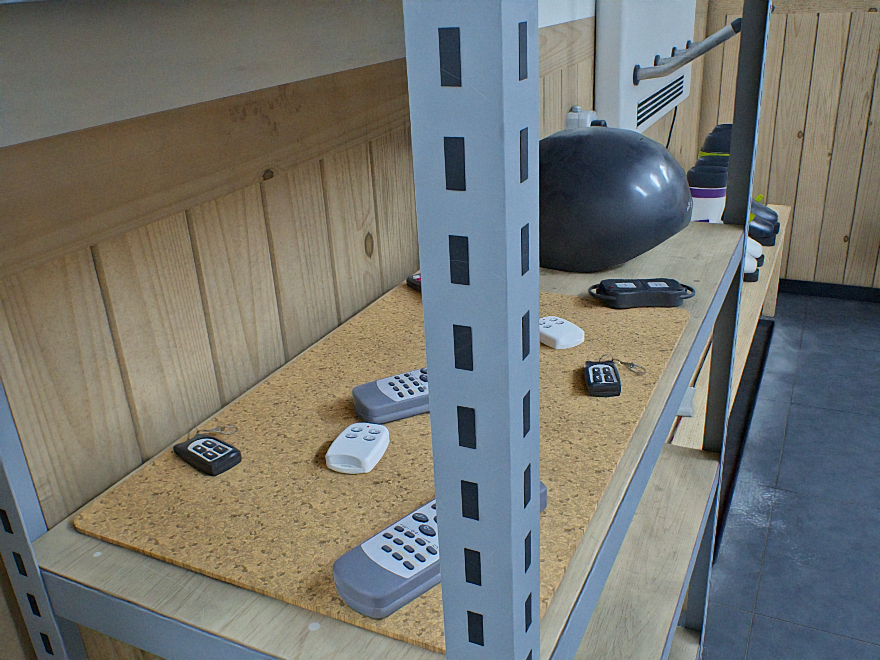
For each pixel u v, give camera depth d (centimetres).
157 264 71.0
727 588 180.7
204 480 65.3
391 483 63.6
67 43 59.8
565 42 162.8
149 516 61.2
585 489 61.6
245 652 49.3
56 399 63.2
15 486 58.1
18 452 57.9
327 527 58.9
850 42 294.7
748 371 275.5
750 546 193.3
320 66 88.8
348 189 97.3
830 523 199.5
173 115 70.3
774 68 309.0
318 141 90.4
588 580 53.2
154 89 67.9
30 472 61.9
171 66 69.3
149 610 52.8
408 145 109.4
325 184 92.8
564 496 60.9
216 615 51.7
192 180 73.4
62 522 61.7
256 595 53.2
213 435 71.9
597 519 58.8
